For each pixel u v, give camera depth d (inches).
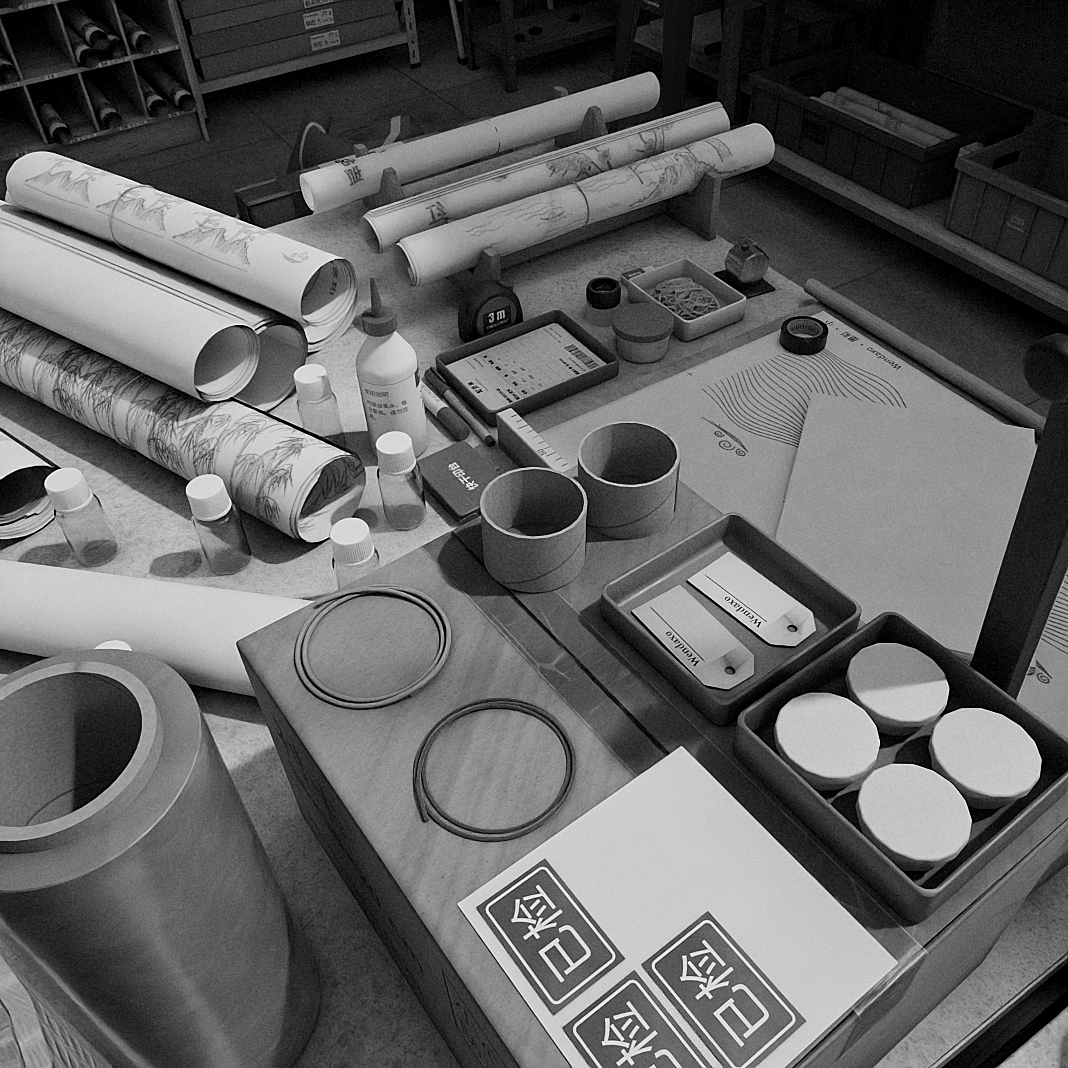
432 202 46.76
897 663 20.69
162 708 17.54
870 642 21.76
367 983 25.27
